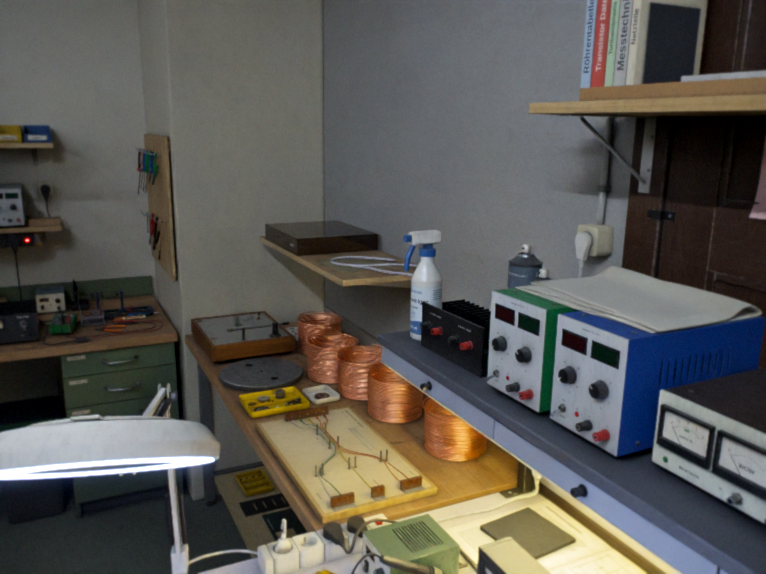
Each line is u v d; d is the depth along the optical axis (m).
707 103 0.934
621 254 1.472
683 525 0.743
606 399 0.877
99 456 0.548
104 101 3.246
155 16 2.785
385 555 1.158
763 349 1.185
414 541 1.349
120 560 2.647
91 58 3.182
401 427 2.011
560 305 0.993
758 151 1.160
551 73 1.621
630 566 1.376
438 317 1.273
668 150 1.309
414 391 2.037
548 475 0.949
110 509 2.994
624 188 1.448
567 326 0.932
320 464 1.747
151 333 2.874
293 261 3.030
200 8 2.632
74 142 3.227
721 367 0.928
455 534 1.476
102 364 2.804
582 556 1.408
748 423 0.743
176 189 2.739
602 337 0.874
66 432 0.555
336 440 1.881
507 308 1.045
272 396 2.219
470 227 1.995
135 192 3.396
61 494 2.931
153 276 3.524
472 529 1.495
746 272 1.190
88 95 3.210
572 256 1.613
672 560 0.762
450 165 2.063
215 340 2.563
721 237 1.228
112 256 3.414
